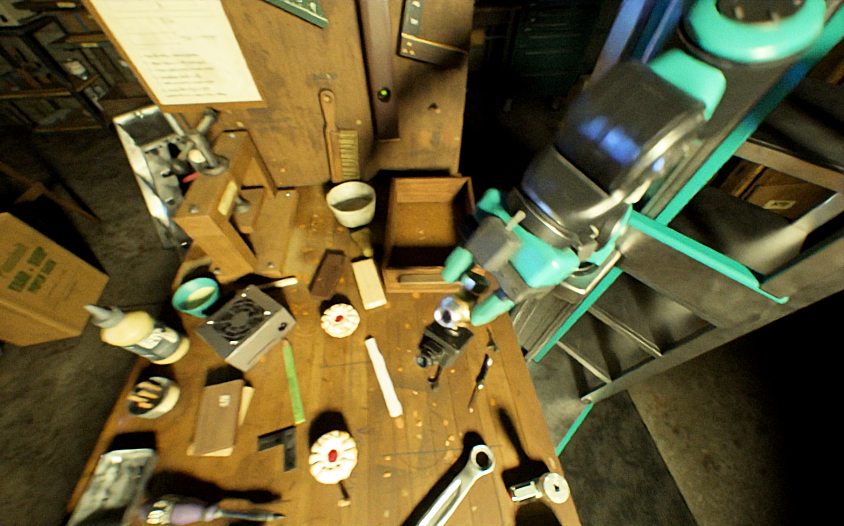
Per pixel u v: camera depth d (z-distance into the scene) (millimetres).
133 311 477
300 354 553
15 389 1368
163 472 442
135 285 1721
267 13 551
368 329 583
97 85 2666
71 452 1215
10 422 1284
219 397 480
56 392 1359
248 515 395
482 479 436
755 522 1073
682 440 1232
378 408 495
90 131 2647
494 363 541
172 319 598
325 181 861
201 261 691
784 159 427
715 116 195
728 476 1157
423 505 418
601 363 1029
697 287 555
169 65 565
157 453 452
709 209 737
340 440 439
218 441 442
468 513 412
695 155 479
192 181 2323
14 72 2330
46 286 1420
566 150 210
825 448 1212
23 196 1674
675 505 1101
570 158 213
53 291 1445
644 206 580
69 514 413
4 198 2206
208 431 450
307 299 626
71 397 1345
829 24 340
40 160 2510
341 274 659
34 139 2719
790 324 1552
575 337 1088
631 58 487
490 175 2368
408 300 623
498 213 247
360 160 821
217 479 437
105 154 2562
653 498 1114
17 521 1083
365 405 498
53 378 1398
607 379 998
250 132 721
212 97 618
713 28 166
